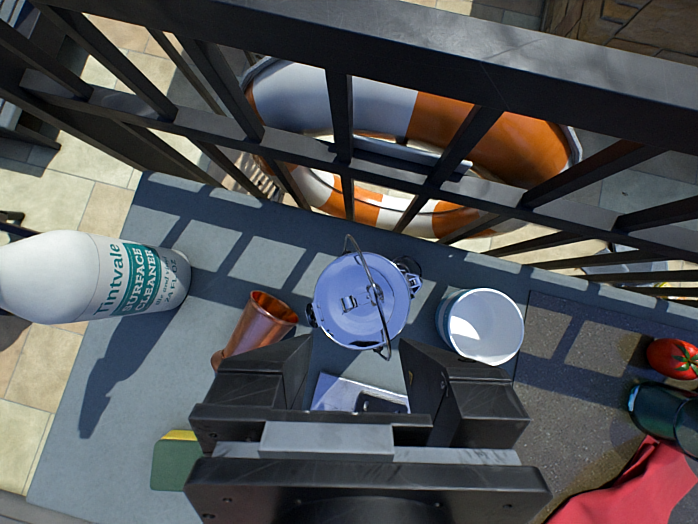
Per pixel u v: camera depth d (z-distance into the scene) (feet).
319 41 0.493
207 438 0.285
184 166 1.618
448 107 0.819
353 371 1.327
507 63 0.451
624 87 0.445
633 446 1.274
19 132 4.193
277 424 0.266
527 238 4.534
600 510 1.182
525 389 1.306
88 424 1.306
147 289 1.088
